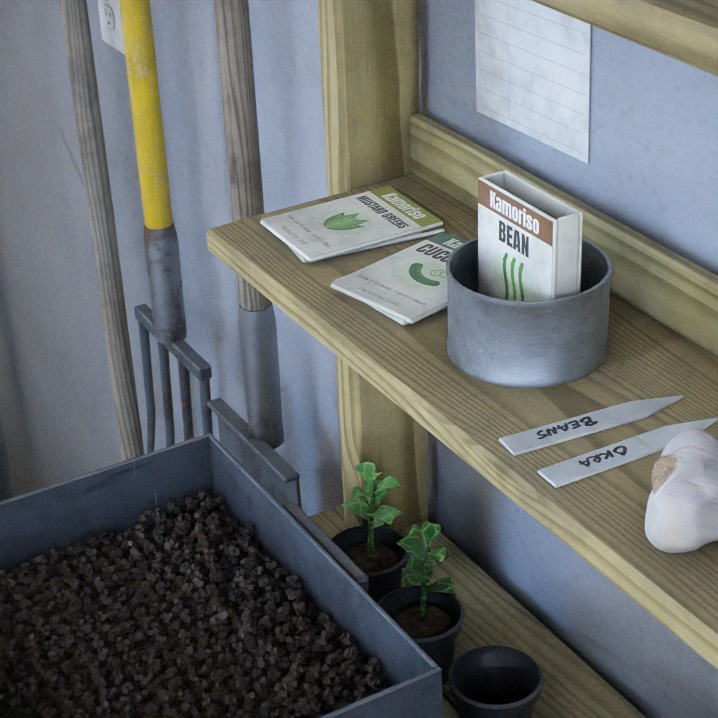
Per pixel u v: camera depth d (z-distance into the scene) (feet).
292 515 4.113
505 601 4.534
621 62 3.510
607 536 2.852
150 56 5.434
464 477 4.705
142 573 4.207
